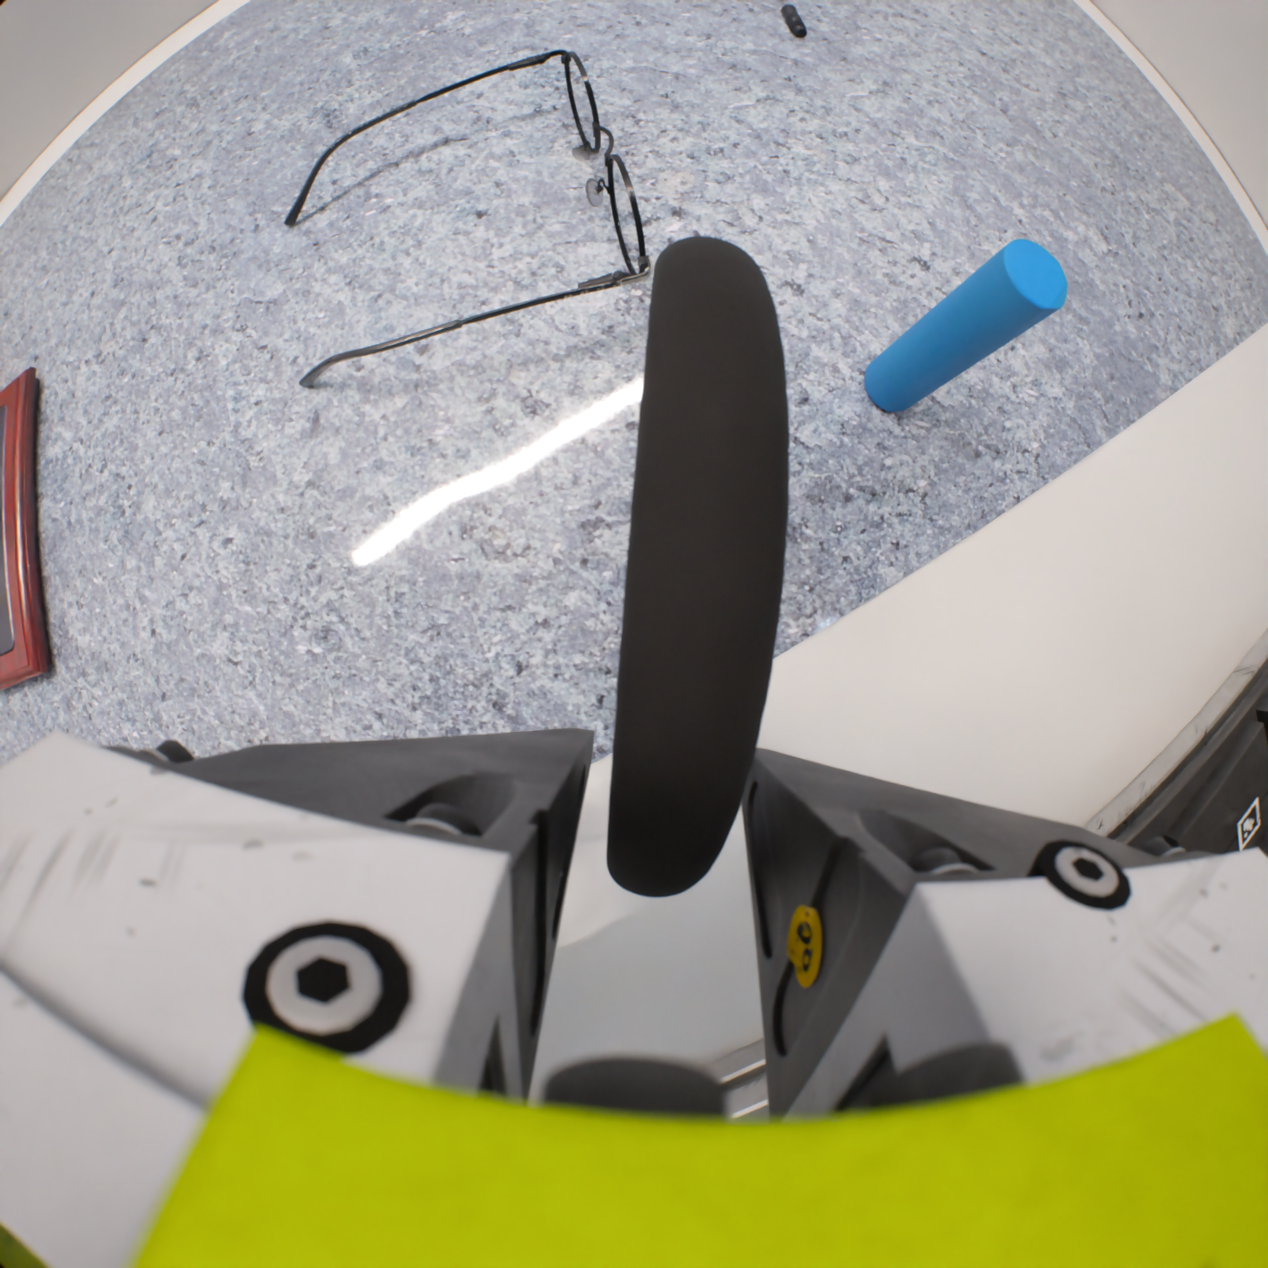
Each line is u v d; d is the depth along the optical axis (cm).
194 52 17.5
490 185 19.6
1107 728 22.1
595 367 20.4
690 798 6.4
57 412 19.5
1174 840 17.0
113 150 18.0
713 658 5.7
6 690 20.5
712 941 22.3
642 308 20.2
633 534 6.0
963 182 19.9
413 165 19.4
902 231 20.1
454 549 20.8
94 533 20.2
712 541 5.6
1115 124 19.4
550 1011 22.5
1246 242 20.0
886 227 20.1
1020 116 19.5
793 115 19.5
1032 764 22.1
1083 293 20.4
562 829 6.1
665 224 19.9
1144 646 21.9
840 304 20.3
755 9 18.8
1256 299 20.4
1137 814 20.9
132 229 18.8
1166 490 21.4
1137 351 20.7
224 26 17.4
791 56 19.2
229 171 18.9
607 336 20.3
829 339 20.5
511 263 19.9
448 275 19.9
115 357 19.5
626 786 6.7
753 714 6.2
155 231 18.9
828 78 19.3
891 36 19.0
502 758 6.6
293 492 20.4
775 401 5.9
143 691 20.8
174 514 20.3
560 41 18.9
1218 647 22.1
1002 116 19.5
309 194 19.3
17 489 18.3
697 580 5.6
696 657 5.7
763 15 18.8
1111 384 20.8
